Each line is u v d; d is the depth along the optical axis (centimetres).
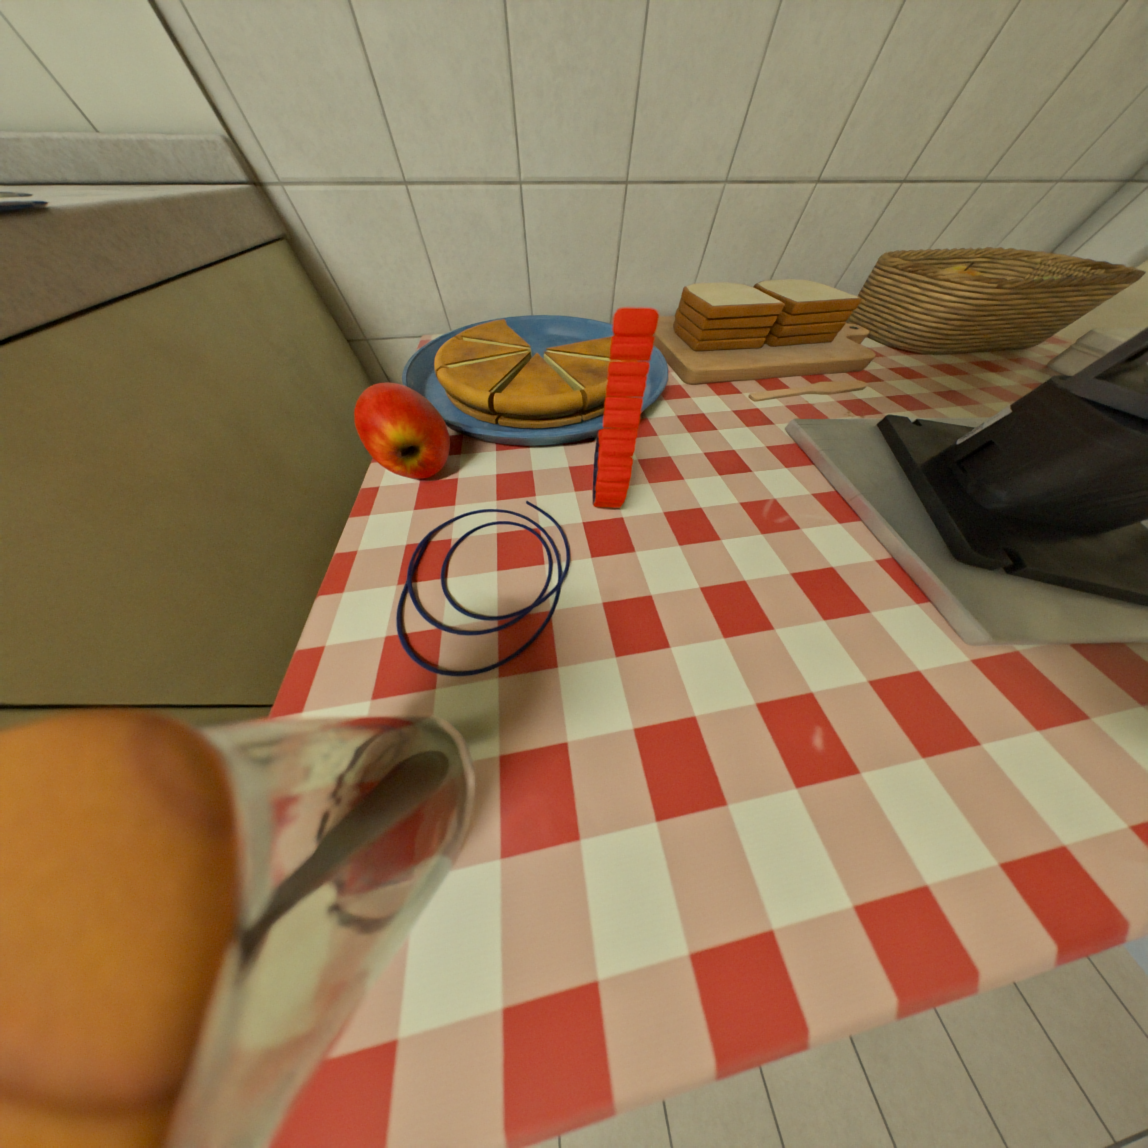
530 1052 8.0
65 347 15.9
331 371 37.8
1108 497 15.2
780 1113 44.8
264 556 25.5
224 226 25.4
